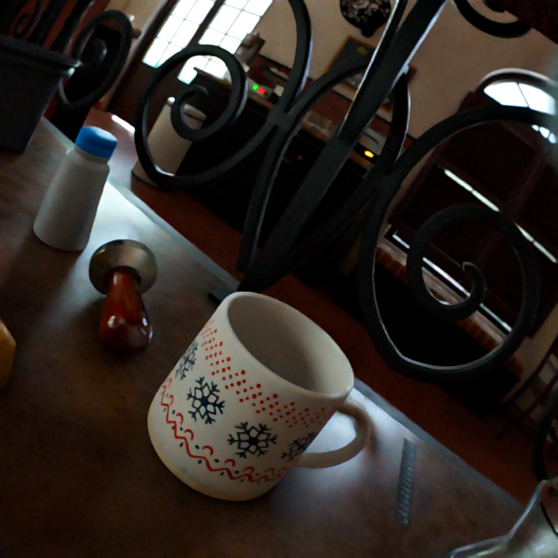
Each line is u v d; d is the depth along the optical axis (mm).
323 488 258
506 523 312
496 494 379
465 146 2496
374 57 312
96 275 294
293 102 440
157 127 2505
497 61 2282
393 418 426
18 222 322
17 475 144
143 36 3668
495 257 2501
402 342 2452
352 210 424
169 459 204
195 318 369
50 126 640
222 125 477
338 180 2414
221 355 190
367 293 428
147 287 320
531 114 324
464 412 2246
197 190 2913
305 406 183
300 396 180
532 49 2123
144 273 305
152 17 3552
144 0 3530
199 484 200
